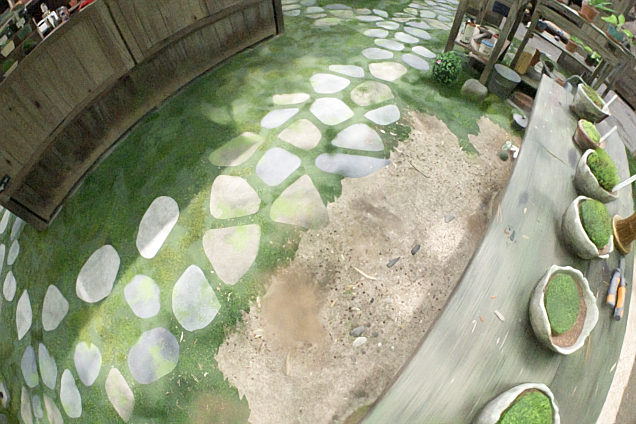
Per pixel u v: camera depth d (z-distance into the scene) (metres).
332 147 1.112
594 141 0.463
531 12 2.287
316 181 1.037
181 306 0.821
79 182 1.072
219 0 1.051
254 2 1.239
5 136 0.471
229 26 1.270
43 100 0.594
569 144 0.520
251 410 0.690
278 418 0.683
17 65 0.368
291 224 0.958
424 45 1.591
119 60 0.844
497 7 1.244
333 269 0.888
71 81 0.683
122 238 0.926
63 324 0.739
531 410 0.212
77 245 0.905
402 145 1.128
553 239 0.400
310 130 1.156
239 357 0.762
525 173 0.463
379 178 1.049
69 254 0.881
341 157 1.088
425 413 0.292
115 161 1.114
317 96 1.267
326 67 1.397
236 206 0.988
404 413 0.293
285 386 0.729
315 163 1.075
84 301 0.797
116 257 0.883
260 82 1.336
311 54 1.472
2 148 0.479
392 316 0.826
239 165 1.073
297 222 0.960
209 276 0.871
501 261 0.383
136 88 1.068
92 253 0.892
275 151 1.103
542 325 0.277
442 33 1.738
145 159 1.103
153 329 0.779
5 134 0.466
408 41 1.603
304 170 1.059
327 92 1.281
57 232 0.933
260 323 0.812
